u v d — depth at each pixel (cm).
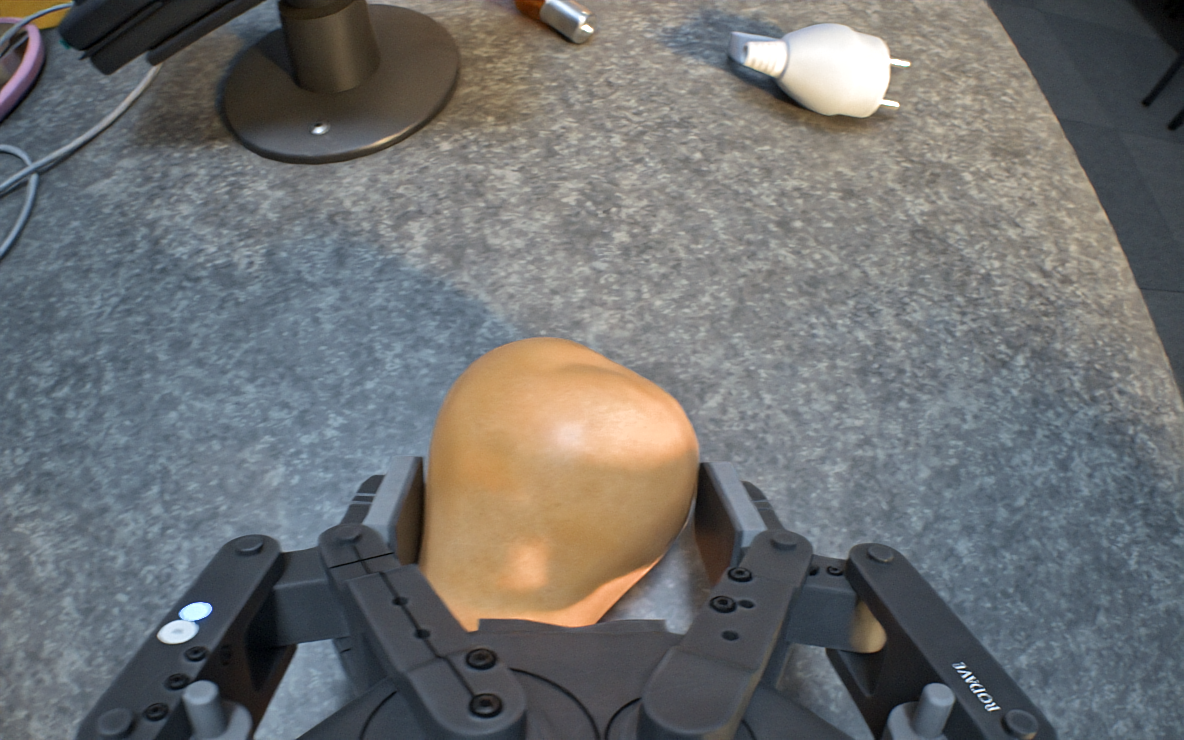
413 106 27.8
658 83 29.7
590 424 14.9
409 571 11.3
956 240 26.3
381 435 21.8
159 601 19.1
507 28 31.3
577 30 29.6
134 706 8.3
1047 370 23.6
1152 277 121.1
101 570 19.4
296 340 23.3
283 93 28.0
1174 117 148.2
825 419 22.5
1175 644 18.9
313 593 12.5
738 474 21.6
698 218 26.1
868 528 20.8
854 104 27.3
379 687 9.5
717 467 16.9
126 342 23.1
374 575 11.1
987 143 29.2
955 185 27.7
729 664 9.0
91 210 25.9
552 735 8.7
